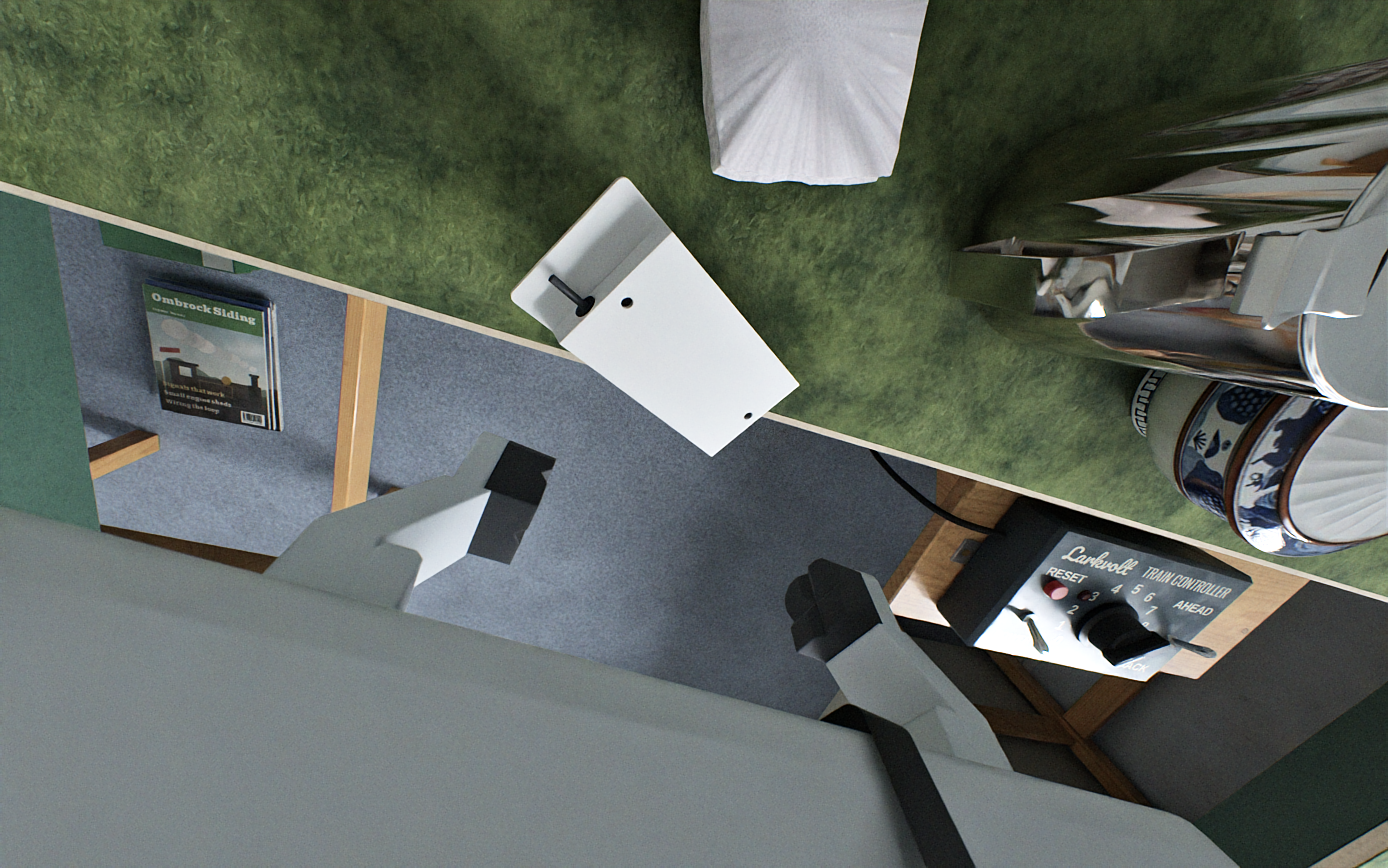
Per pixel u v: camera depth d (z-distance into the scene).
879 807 0.056
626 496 1.246
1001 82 0.196
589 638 1.457
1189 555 0.380
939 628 1.565
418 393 1.082
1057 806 0.070
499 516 0.082
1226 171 0.129
